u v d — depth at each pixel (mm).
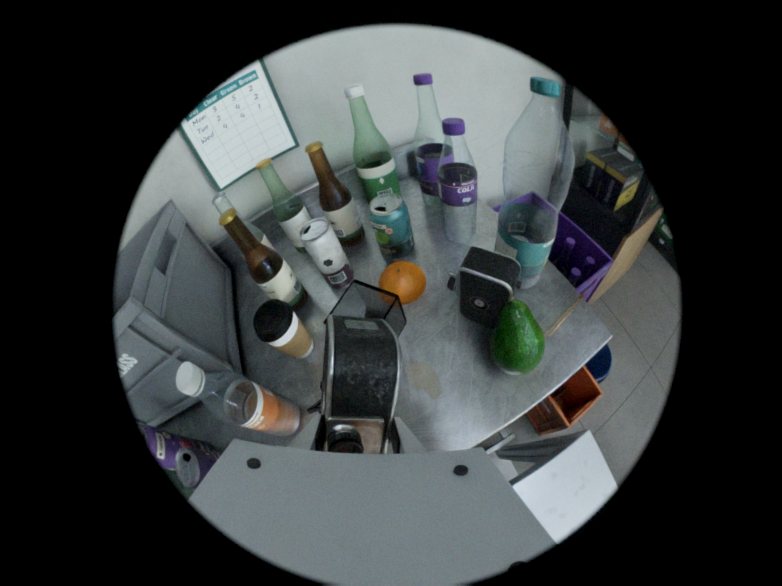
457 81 470
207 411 394
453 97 508
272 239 588
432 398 351
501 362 308
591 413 951
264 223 544
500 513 64
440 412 339
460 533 57
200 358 328
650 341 1017
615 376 1000
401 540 55
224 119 323
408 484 83
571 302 379
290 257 555
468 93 507
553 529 222
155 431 231
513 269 295
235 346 436
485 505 69
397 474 89
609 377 1009
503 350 298
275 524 53
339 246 411
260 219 531
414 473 90
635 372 970
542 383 328
